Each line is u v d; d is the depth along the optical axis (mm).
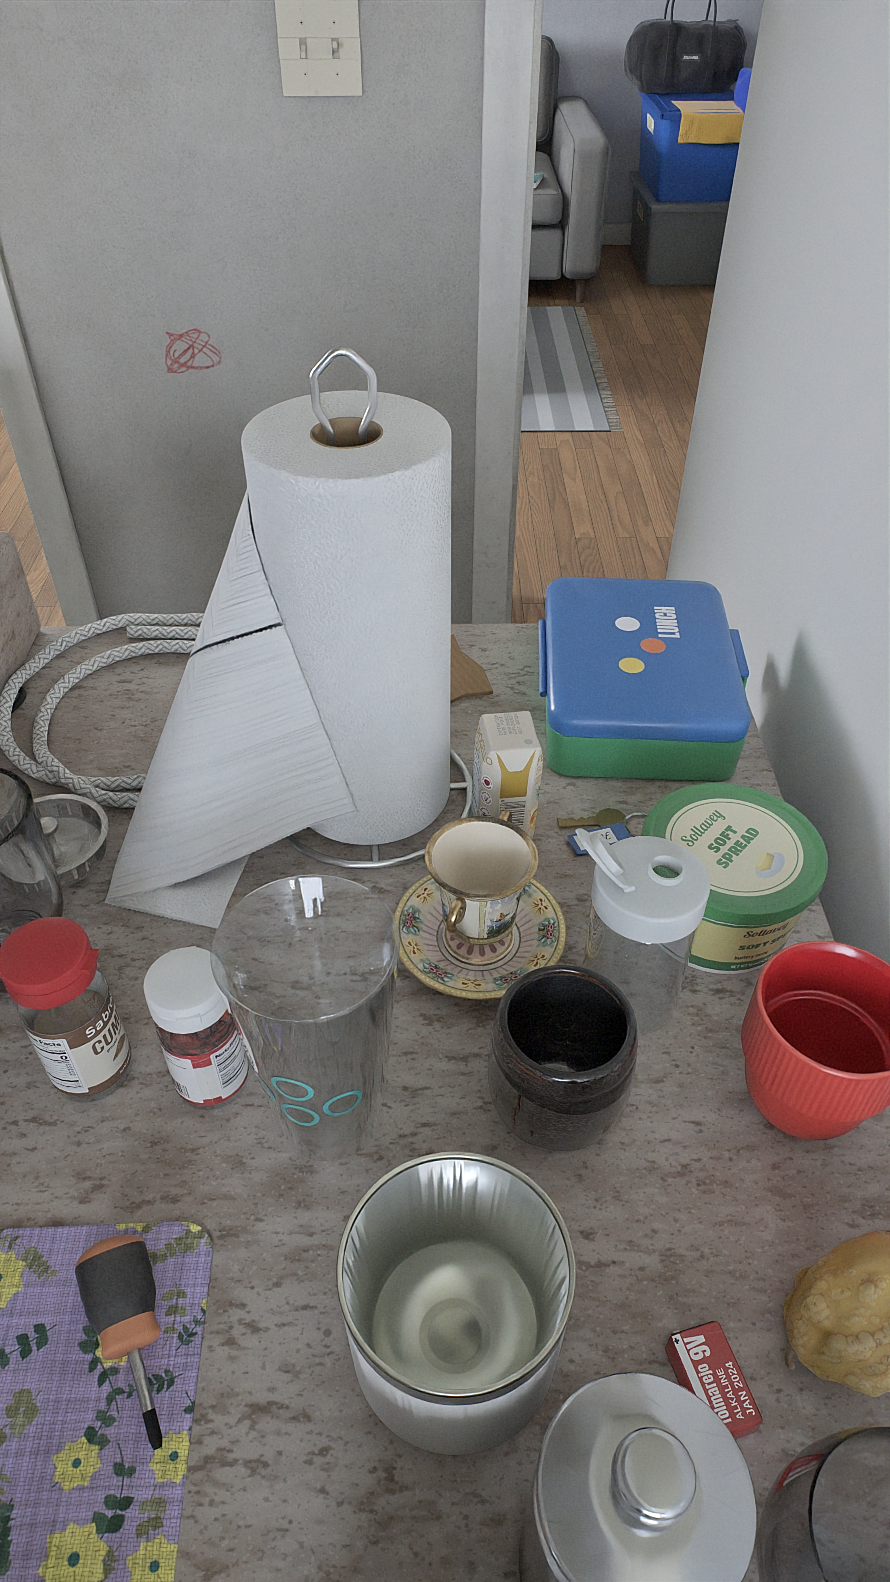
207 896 699
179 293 1689
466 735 835
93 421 1835
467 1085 603
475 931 634
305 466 555
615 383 3668
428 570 606
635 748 769
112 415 1828
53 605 2629
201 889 703
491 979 640
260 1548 441
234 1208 550
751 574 986
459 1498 454
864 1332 455
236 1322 508
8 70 1479
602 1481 346
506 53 1458
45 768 781
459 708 860
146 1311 487
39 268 1661
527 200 1600
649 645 817
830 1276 472
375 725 661
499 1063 533
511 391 1789
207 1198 554
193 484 1920
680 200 4215
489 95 1492
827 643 795
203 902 697
